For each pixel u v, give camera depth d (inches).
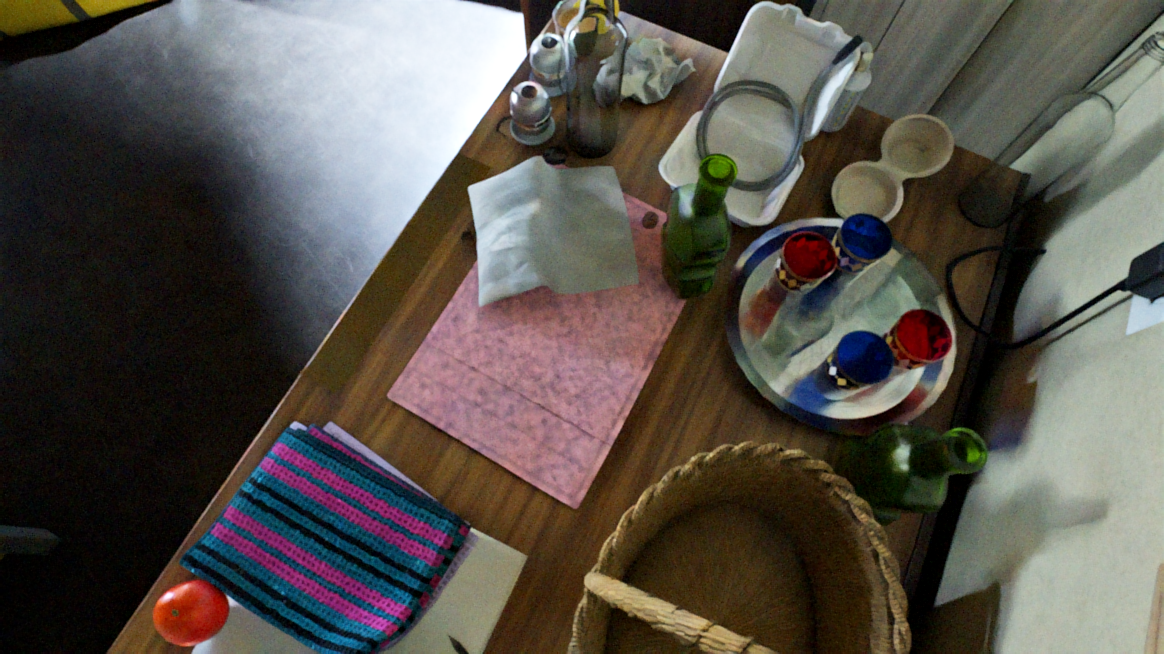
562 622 23.62
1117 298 22.00
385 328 27.71
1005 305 30.01
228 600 22.94
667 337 27.66
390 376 26.93
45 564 56.46
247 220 69.67
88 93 75.58
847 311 28.38
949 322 27.54
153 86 76.12
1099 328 22.22
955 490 26.66
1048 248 28.47
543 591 24.00
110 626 54.77
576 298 28.24
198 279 66.97
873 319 28.27
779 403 26.12
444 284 28.54
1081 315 23.64
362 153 73.16
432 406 26.33
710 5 38.75
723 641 12.60
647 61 32.67
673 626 13.46
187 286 66.65
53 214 69.48
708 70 33.34
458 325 27.66
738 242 29.63
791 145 30.13
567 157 31.15
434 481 25.39
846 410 26.73
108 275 66.93
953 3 31.89
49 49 77.96
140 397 62.23
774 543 24.50
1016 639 19.10
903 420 25.92
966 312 28.58
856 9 34.72
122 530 57.68
